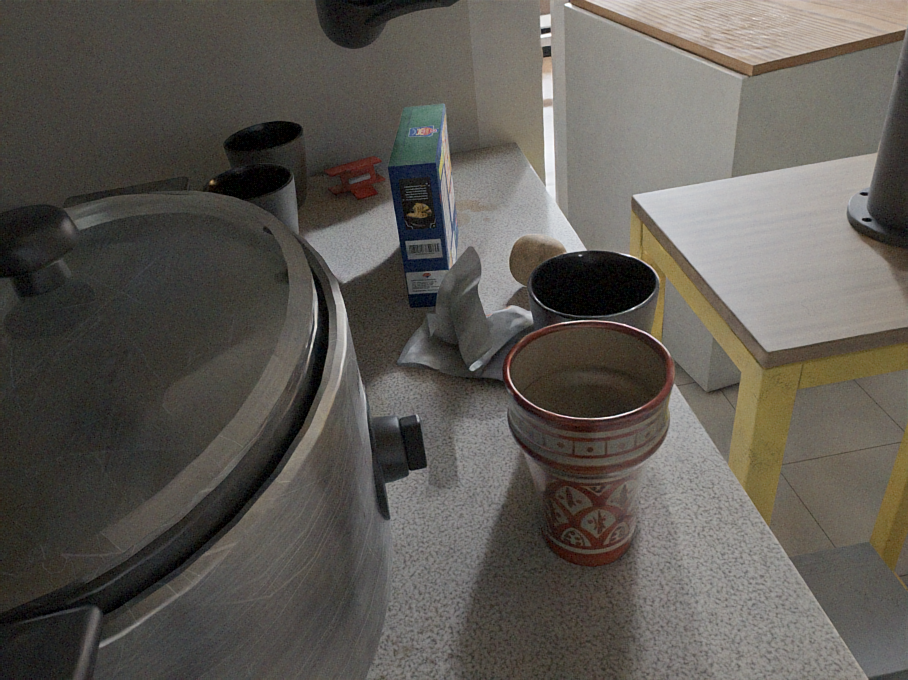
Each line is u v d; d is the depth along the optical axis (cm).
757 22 162.2
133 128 86.6
